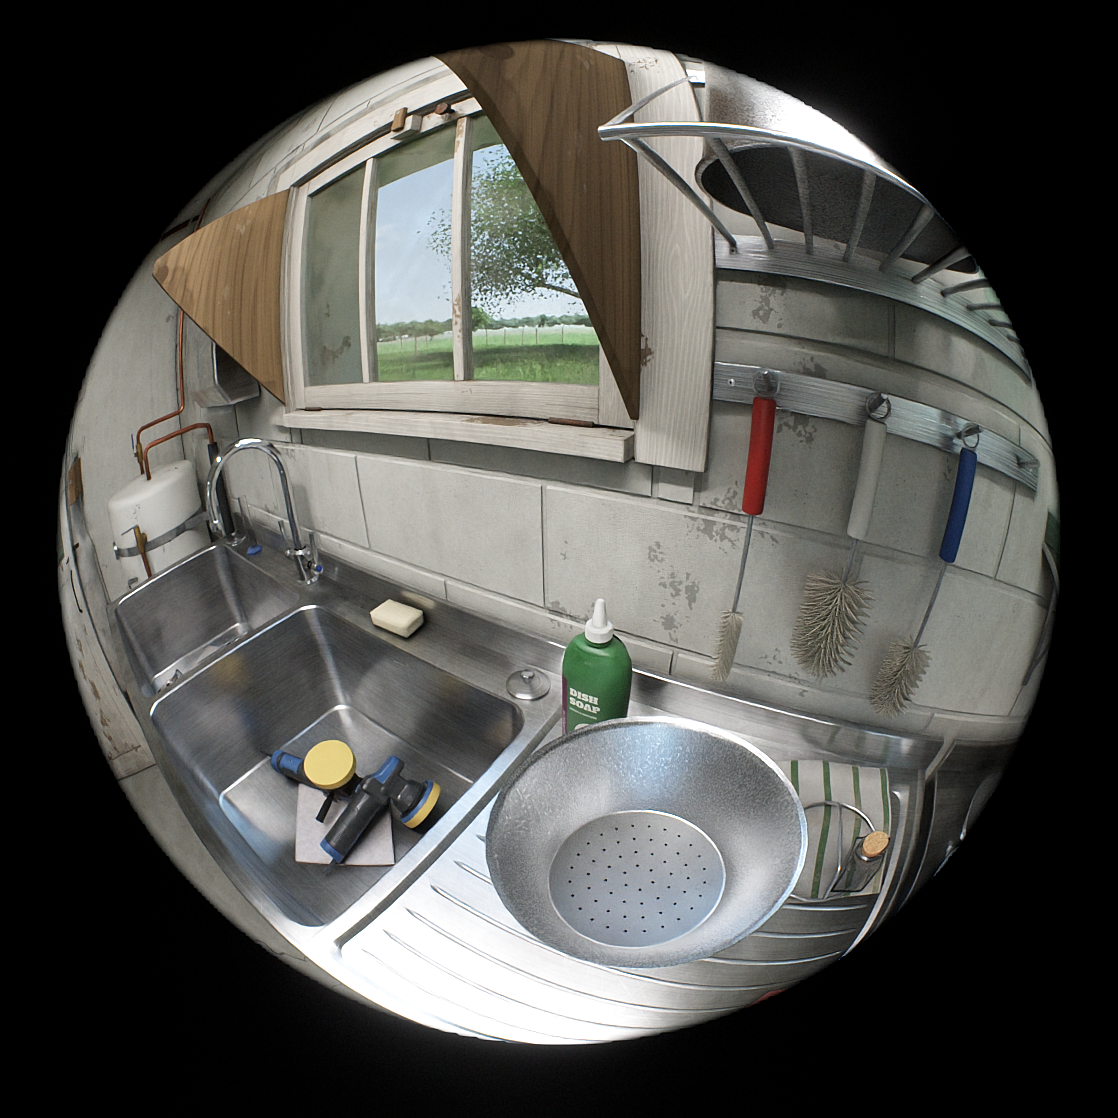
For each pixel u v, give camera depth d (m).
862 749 0.489
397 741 0.898
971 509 0.340
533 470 0.611
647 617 0.611
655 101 0.306
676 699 0.617
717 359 0.442
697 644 0.587
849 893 0.305
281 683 0.835
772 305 0.388
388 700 0.864
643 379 0.473
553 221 0.282
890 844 0.351
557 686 0.692
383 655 0.805
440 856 0.427
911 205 0.171
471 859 0.427
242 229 0.564
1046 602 0.266
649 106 0.314
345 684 0.951
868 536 0.424
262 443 0.787
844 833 0.398
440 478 0.703
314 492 0.916
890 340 0.337
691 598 0.566
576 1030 0.194
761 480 0.407
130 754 1.015
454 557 0.754
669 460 0.495
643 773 0.432
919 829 0.342
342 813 0.633
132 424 1.151
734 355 0.431
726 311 0.415
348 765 0.680
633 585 0.603
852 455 0.405
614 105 0.292
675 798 0.425
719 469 0.488
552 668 0.715
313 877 0.554
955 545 0.316
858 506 0.365
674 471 0.515
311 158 0.551
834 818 0.425
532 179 0.247
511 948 0.320
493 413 0.616
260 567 1.024
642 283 0.428
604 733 0.424
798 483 0.447
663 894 0.337
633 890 0.345
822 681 0.511
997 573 0.333
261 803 0.679
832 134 0.094
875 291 0.313
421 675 0.760
